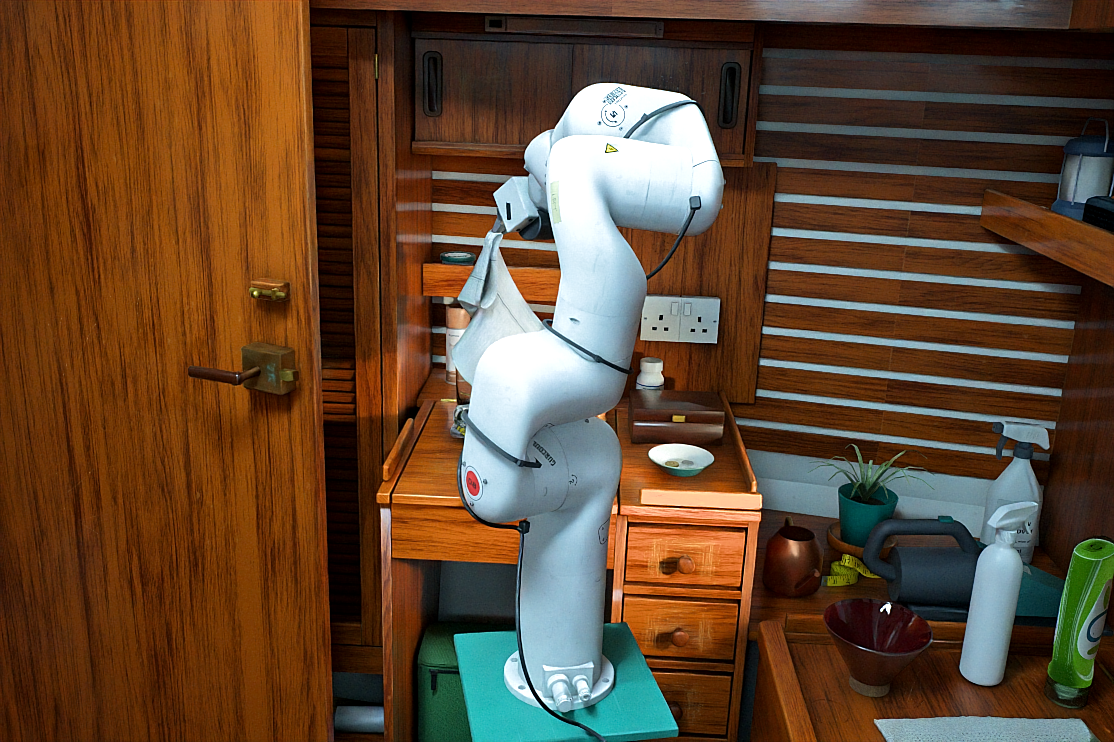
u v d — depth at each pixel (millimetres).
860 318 1967
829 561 1879
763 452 2096
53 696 1867
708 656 1658
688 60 1779
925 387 1972
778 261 1983
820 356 2007
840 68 1854
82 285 1570
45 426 1688
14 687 1910
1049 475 1952
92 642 1781
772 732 1509
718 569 1612
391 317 1785
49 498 1730
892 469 2038
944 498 2028
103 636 1765
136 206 1484
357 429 1849
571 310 998
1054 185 1818
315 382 1435
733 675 1668
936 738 1390
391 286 1769
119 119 1456
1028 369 1915
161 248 1485
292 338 1428
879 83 1845
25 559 1799
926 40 1806
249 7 1319
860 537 1905
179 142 1422
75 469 1684
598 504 1093
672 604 1633
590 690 1146
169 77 1400
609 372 1018
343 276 1770
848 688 1501
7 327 1664
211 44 1358
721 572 1613
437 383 2111
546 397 980
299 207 1366
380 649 1979
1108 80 1752
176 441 1572
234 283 1446
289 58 1313
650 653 1661
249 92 1352
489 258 1613
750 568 1610
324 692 1579
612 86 1081
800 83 1879
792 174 1926
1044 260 1856
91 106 1471
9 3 1485
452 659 1874
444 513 1604
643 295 1002
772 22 1806
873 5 1330
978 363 1935
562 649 1128
